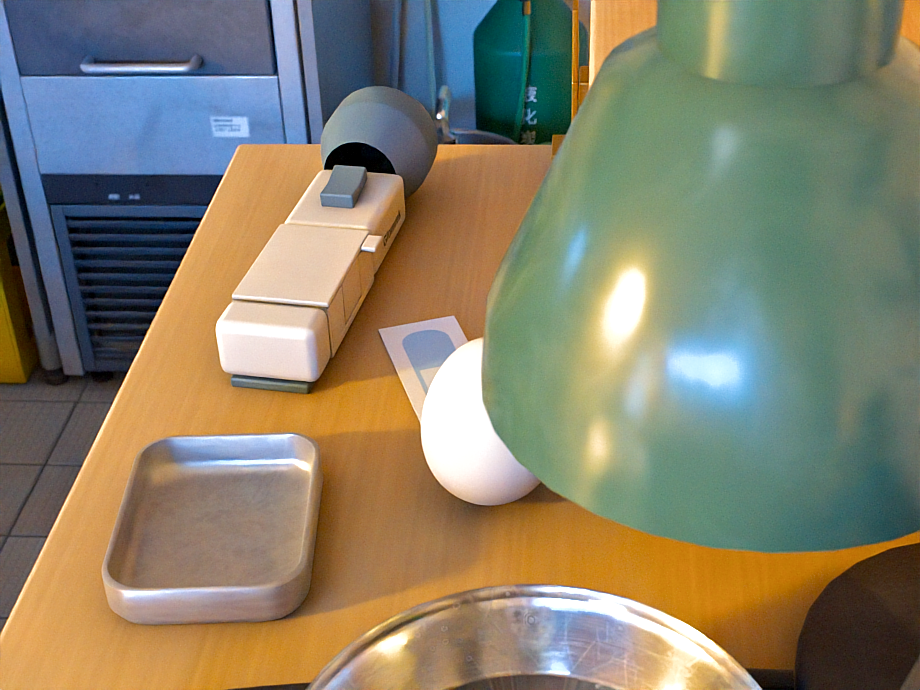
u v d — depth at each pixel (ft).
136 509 1.516
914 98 0.914
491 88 7.225
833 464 0.912
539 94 7.154
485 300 1.879
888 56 0.919
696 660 1.209
